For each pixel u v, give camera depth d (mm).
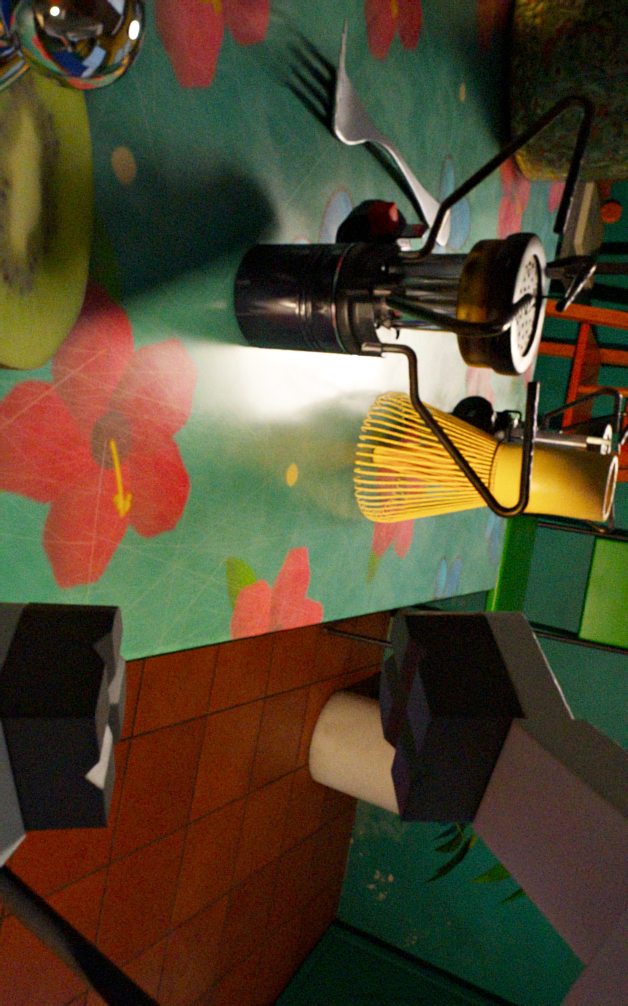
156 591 223
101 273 183
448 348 415
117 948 1484
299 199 256
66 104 131
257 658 1787
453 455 215
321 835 2334
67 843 1303
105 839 1393
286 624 300
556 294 2364
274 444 268
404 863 2482
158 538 219
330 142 267
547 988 2248
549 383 2357
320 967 2353
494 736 72
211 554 245
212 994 1872
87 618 76
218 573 250
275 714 1919
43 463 177
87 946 474
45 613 76
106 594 204
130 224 189
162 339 206
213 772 1696
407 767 78
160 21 186
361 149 288
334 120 258
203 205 212
